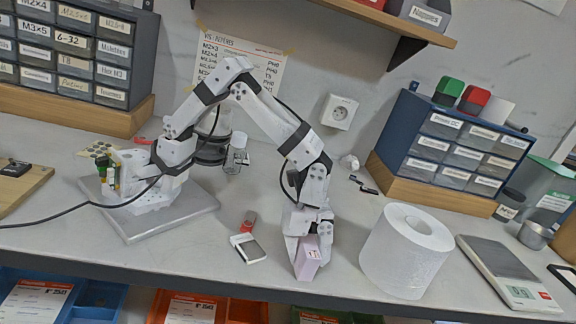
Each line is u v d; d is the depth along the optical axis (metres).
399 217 0.461
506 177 0.783
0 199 0.369
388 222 0.441
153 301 0.627
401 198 0.750
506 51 0.774
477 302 0.493
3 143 0.483
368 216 0.635
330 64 0.747
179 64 0.711
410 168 0.791
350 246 0.525
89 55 0.559
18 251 0.334
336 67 0.751
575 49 0.789
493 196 0.807
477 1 0.710
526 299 0.516
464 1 0.708
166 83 0.728
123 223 0.397
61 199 0.417
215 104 0.409
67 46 0.567
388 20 0.571
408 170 0.779
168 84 0.730
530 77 0.814
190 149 0.437
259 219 0.515
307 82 0.762
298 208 0.383
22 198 0.389
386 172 0.762
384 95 0.798
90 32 0.540
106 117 0.585
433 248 0.412
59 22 0.526
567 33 0.767
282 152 0.361
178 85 0.734
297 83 0.760
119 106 0.604
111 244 0.378
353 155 0.873
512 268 0.577
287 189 0.633
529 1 0.718
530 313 0.508
